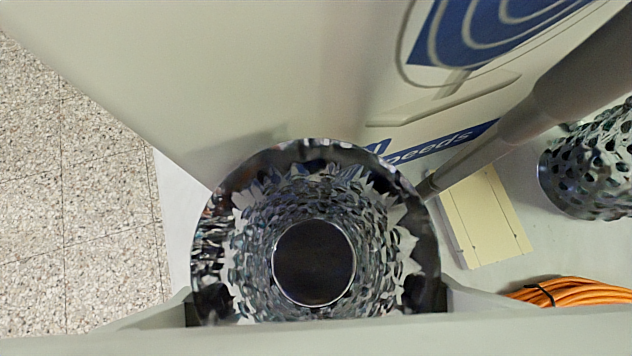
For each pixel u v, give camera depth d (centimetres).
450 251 22.4
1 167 103.0
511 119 9.3
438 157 24.9
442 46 9.8
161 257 94.5
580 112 7.4
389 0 7.2
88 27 5.4
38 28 5.1
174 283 21.3
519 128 9.1
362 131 14.5
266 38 7.0
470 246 21.6
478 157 11.6
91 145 106.3
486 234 21.9
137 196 100.7
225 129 10.1
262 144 12.1
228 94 8.4
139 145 106.6
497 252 21.5
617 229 23.2
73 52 5.7
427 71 11.1
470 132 22.6
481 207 22.6
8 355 5.3
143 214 98.8
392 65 9.9
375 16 7.5
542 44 12.4
